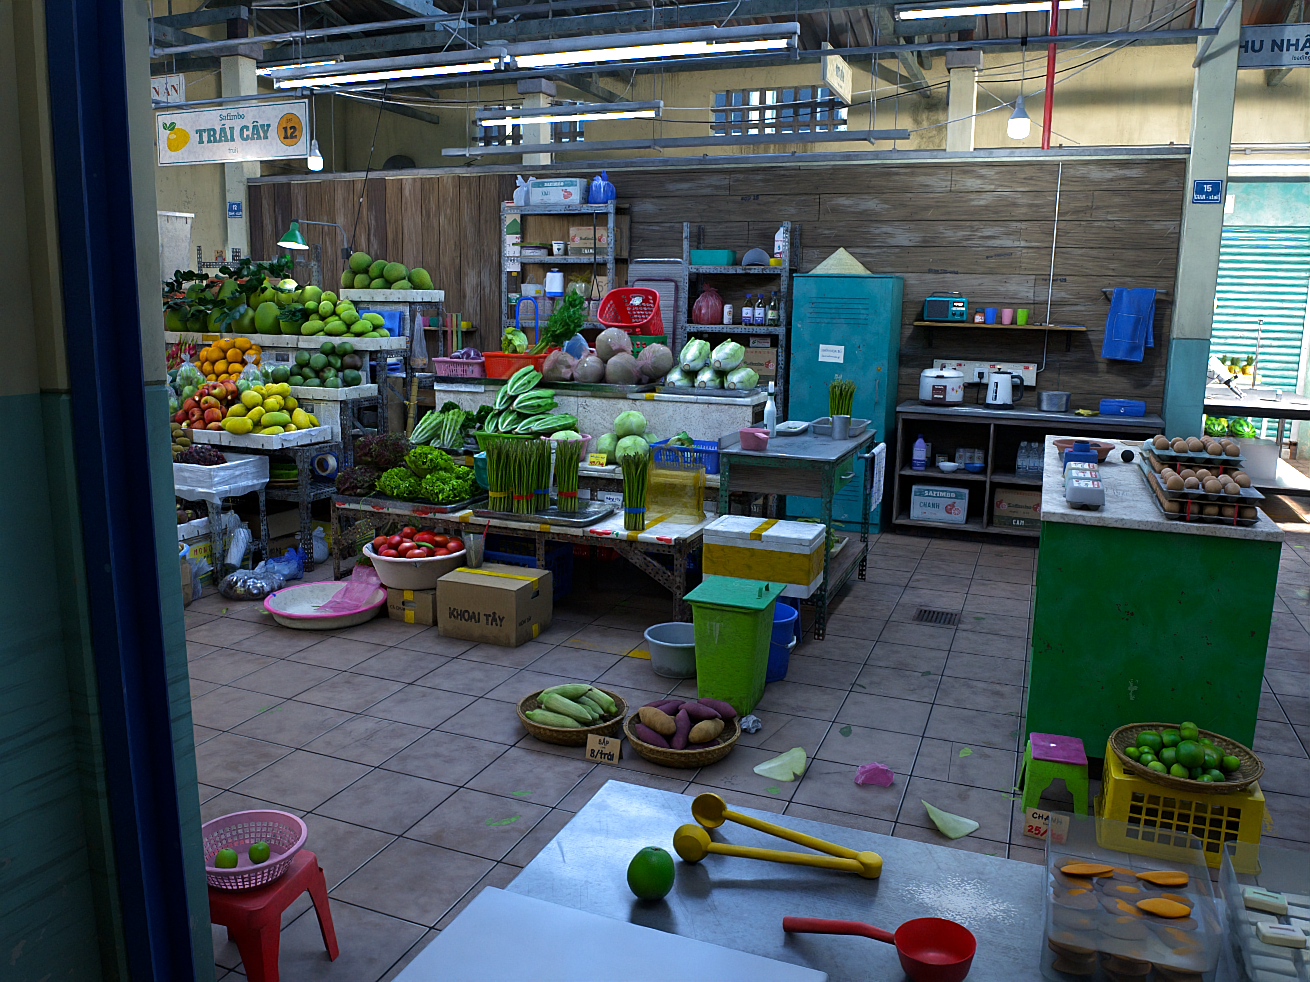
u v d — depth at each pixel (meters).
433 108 12.710
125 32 1.469
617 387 5.040
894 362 6.196
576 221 7.029
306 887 2.009
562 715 3.165
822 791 2.893
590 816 1.086
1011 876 0.980
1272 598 2.702
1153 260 5.741
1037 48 9.929
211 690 3.530
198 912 1.758
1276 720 3.421
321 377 5.348
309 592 4.571
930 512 6.097
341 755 3.056
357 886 2.371
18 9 1.345
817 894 0.947
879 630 4.342
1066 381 6.027
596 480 4.775
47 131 1.370
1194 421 5.768
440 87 12.464
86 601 1.497
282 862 1.906
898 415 6.435
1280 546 2.674
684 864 0.995
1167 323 5.770
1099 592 2.869
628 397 5.039
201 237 11.150
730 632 3.352
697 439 4.950
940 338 6.259
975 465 6.102
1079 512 2.861
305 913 2.258
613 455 4.805
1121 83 9.829
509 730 3.266
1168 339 5.781
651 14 7.249
